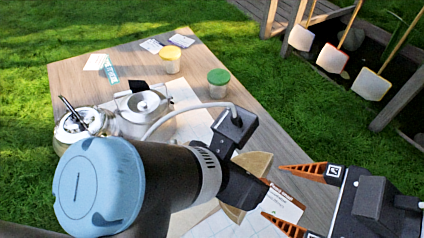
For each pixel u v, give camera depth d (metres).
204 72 0.871
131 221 0.139
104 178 0.125
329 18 2.656
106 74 0.863
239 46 2.291
